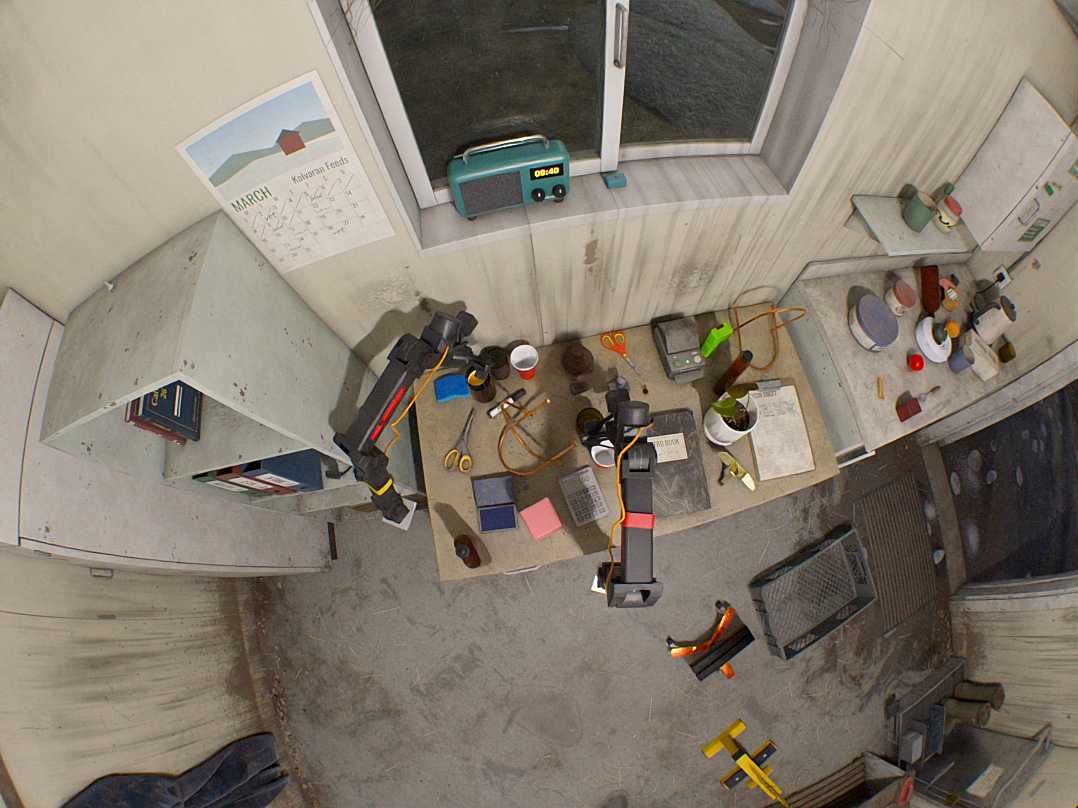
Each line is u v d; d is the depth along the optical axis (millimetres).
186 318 463
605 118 703
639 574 649
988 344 986
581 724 1511
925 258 1108
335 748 1495
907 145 610
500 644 1676
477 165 698
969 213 693
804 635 1520
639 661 1597
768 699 1441
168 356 444
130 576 1039
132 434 743
